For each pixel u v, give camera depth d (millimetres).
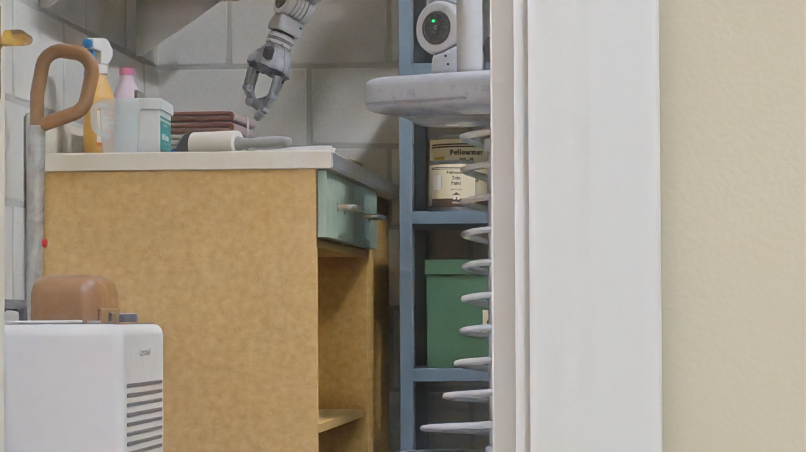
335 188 4718
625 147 921
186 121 5602
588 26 924
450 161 5493
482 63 4792
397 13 5891
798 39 930
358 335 5420
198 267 4604
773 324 927
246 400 4586
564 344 922
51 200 4637
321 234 4584
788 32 930
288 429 4576
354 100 5894
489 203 4852
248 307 4592
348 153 5892
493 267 983
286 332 4583
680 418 929
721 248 930
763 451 926
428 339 5495
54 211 4635
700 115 932
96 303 4357
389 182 5594
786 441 925
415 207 5833
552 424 923
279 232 4591
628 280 919
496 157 984
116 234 4622
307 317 4580
